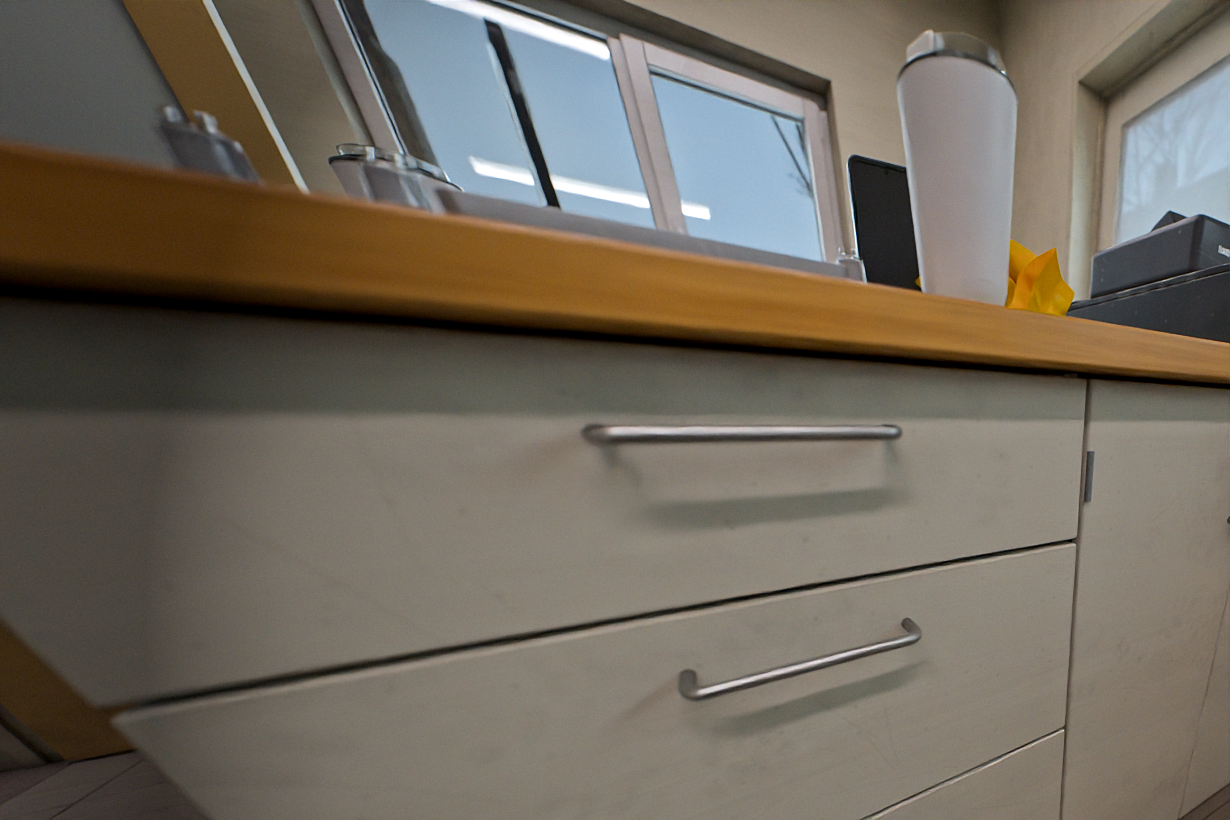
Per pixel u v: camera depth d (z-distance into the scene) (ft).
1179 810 2.960
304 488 0.655
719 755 1.130
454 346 0.686
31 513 0.552
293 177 3.409
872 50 6.036
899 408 1.082
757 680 1.003
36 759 3.706
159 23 2.976
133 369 0.556
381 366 0.656
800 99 6.046
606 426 0.733
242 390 0.601
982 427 1.220
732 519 0.969
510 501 0.775
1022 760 1.830
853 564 1.152
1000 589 1.453
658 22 5.073
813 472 1.025
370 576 0.718
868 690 1.308
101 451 0.563
